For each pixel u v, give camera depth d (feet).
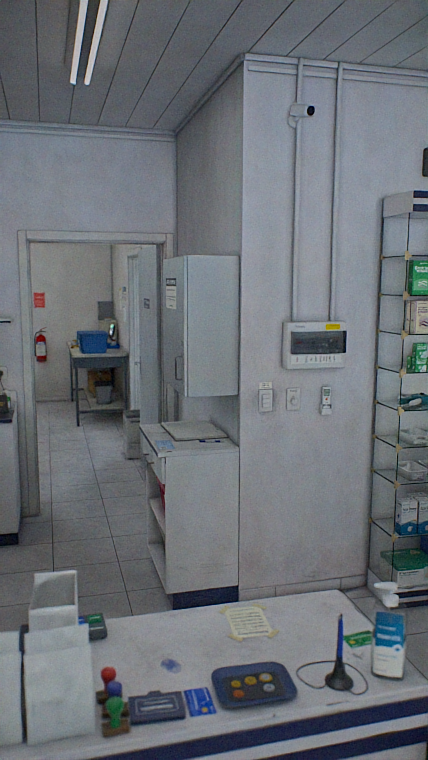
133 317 25.161
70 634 3.926
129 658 4.732
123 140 15.022
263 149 10.432
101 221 15.160
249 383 10.962
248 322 10.798
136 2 8.261
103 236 15.184
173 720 4.058
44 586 4.560
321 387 11.327
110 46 9.804
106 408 25.857
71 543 14.096
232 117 10.850
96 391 26.398
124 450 21.330
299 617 5.318
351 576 12.050
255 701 4.171
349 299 11.219
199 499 11.052
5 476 13.568
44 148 14.599
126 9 8.474
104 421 26.471
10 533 13.952
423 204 10.122
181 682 4.450
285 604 5.532
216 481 11.086
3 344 14.990
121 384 28.754
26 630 4.798
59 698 3.857
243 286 10.683
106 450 21.904
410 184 11.202
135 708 4.113
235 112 10.675
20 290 14.875
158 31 9.214
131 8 8.442
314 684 4.431
